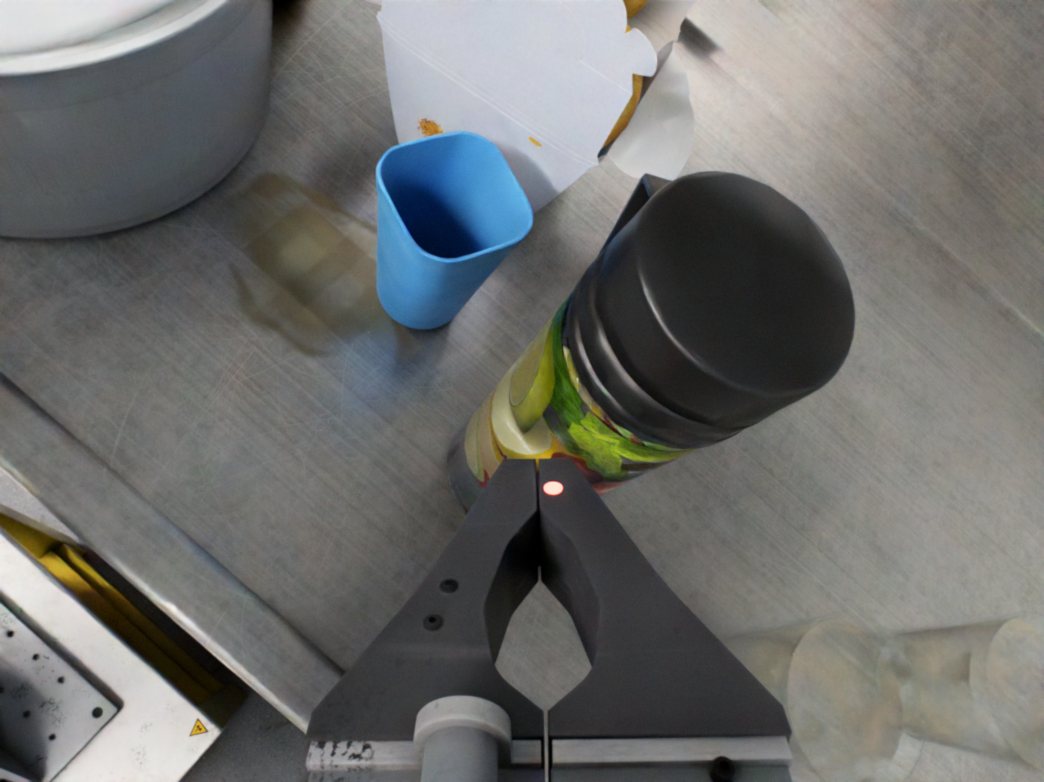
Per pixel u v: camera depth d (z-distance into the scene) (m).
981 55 0.505
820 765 0.376
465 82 0.344
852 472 0.451
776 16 0.574
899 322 0.512
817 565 0.419
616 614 0.138
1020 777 0.412
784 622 0.399
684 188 0.174
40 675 0.587
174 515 0.321
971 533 0.465
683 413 0.175
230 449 0.338
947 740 0.406
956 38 0.507
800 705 0.385
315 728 0.119
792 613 0.403
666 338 0.159
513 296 0.417
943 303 0.535
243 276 0.370
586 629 0.156
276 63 0.422
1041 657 0.448
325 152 0.411
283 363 0.361
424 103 0.378
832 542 0.428
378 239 0.339
